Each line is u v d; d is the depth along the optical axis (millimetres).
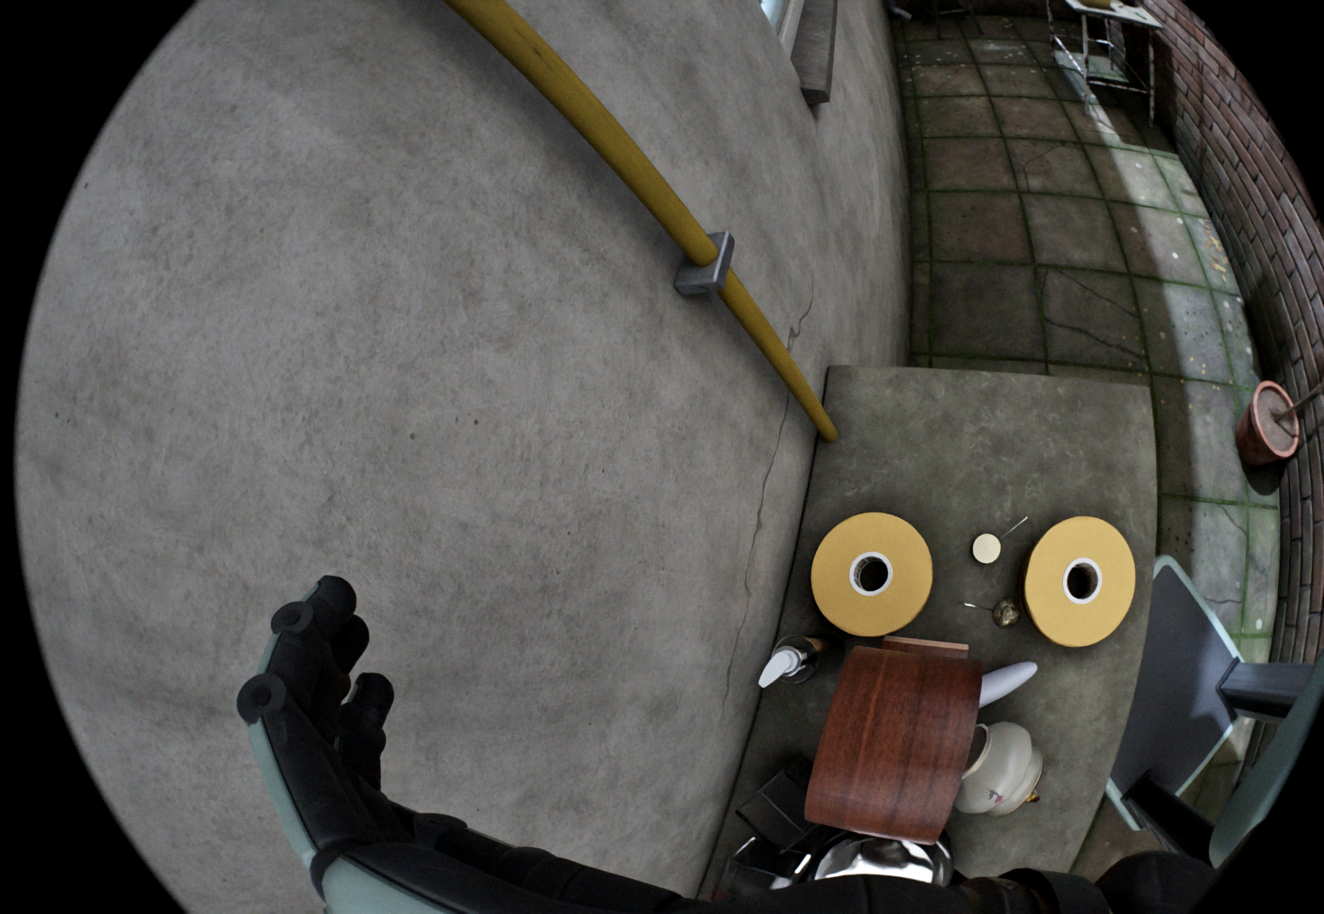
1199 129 693
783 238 497
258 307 116
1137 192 1098
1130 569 342
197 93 60
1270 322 617
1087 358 1141
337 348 148
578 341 261
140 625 75
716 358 392
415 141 156
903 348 1326
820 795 264
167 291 81
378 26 116
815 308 598
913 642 474
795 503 582
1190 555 808
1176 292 973
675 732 388
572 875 79
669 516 353
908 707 263
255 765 107
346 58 111
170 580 90
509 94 189
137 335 74
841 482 586
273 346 125
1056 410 468
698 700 419
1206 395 864
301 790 51
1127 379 1049
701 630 410
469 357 203
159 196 66
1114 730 318
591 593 288
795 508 584
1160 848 505
